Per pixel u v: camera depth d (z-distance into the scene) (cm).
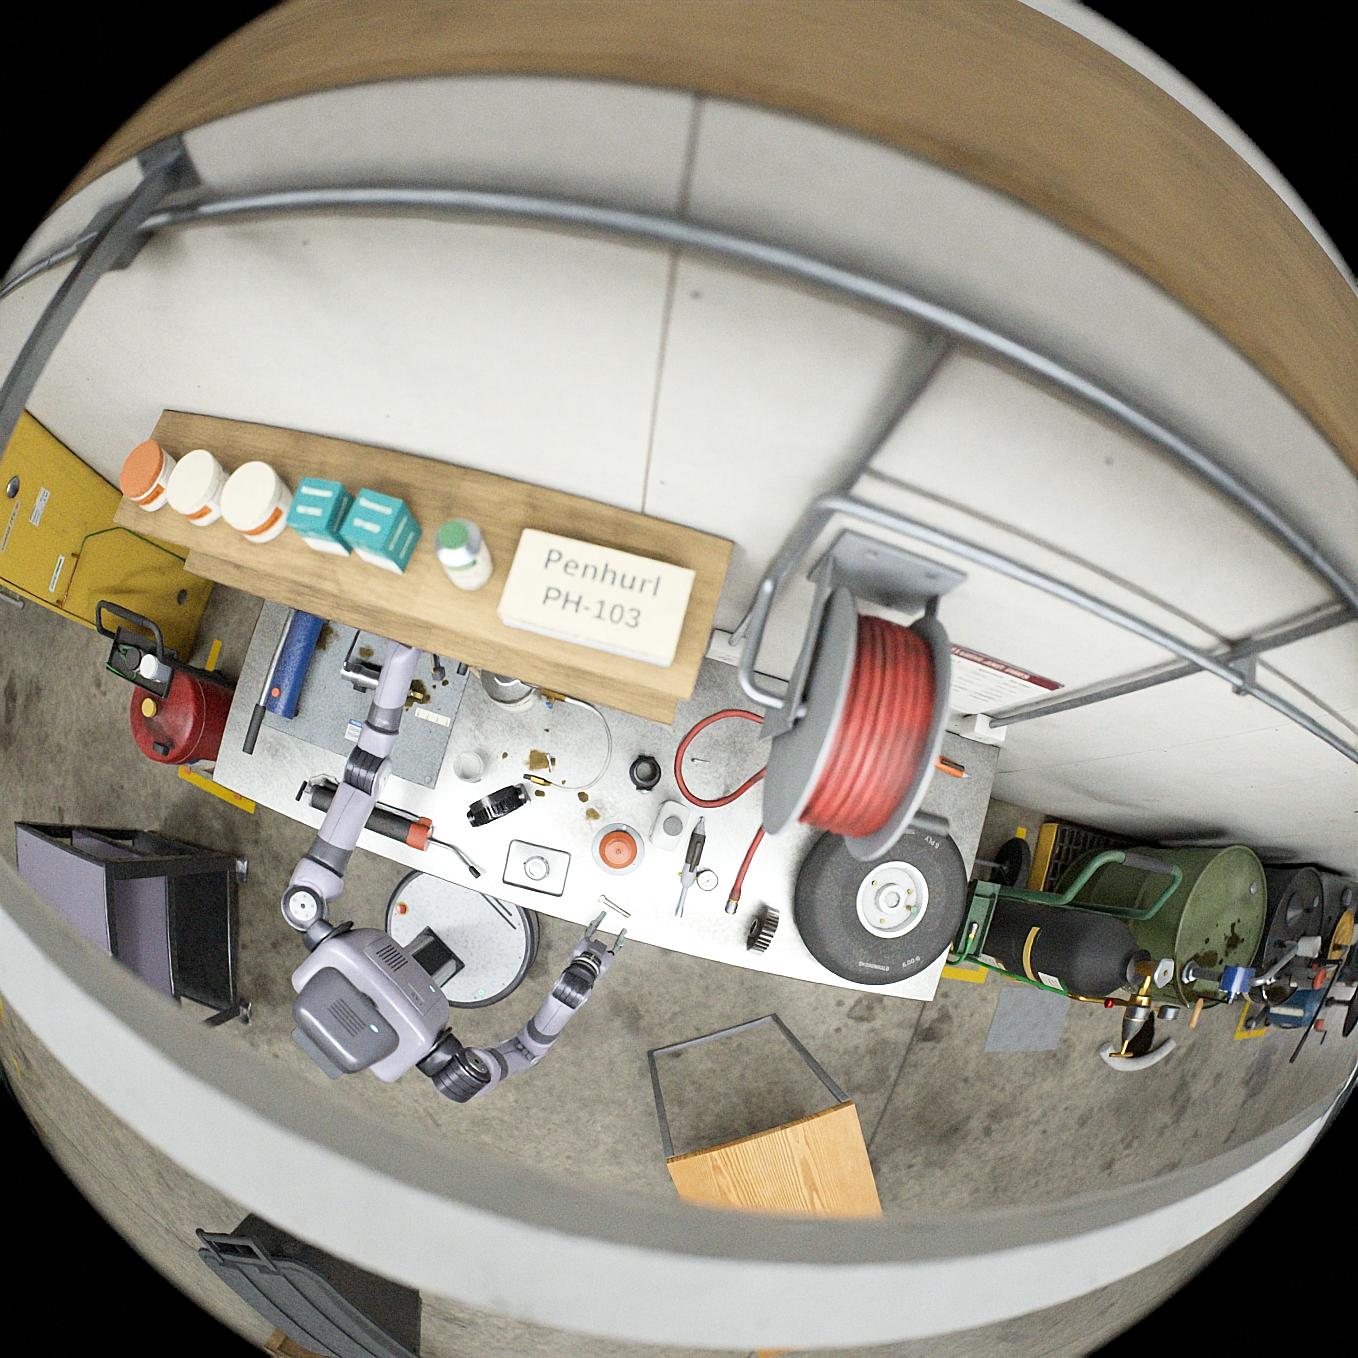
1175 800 183.3
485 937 228.6
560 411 83.0
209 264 57.4
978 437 63.5
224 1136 28.4
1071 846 262.5
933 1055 258.5
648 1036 251.8
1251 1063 266.8
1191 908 174.9
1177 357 40.3
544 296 60.8
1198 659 74.5
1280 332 32.5
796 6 33.2
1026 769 204.1
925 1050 258.6
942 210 38.1
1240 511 53.3
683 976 256.9
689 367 67.7
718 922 172.2
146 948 175.5
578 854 172.1
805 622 135.5
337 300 65.5
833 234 44.4
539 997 250.8
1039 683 124.9
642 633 97.6
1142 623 73.9
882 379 60.3
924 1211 244.4
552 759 175.1
